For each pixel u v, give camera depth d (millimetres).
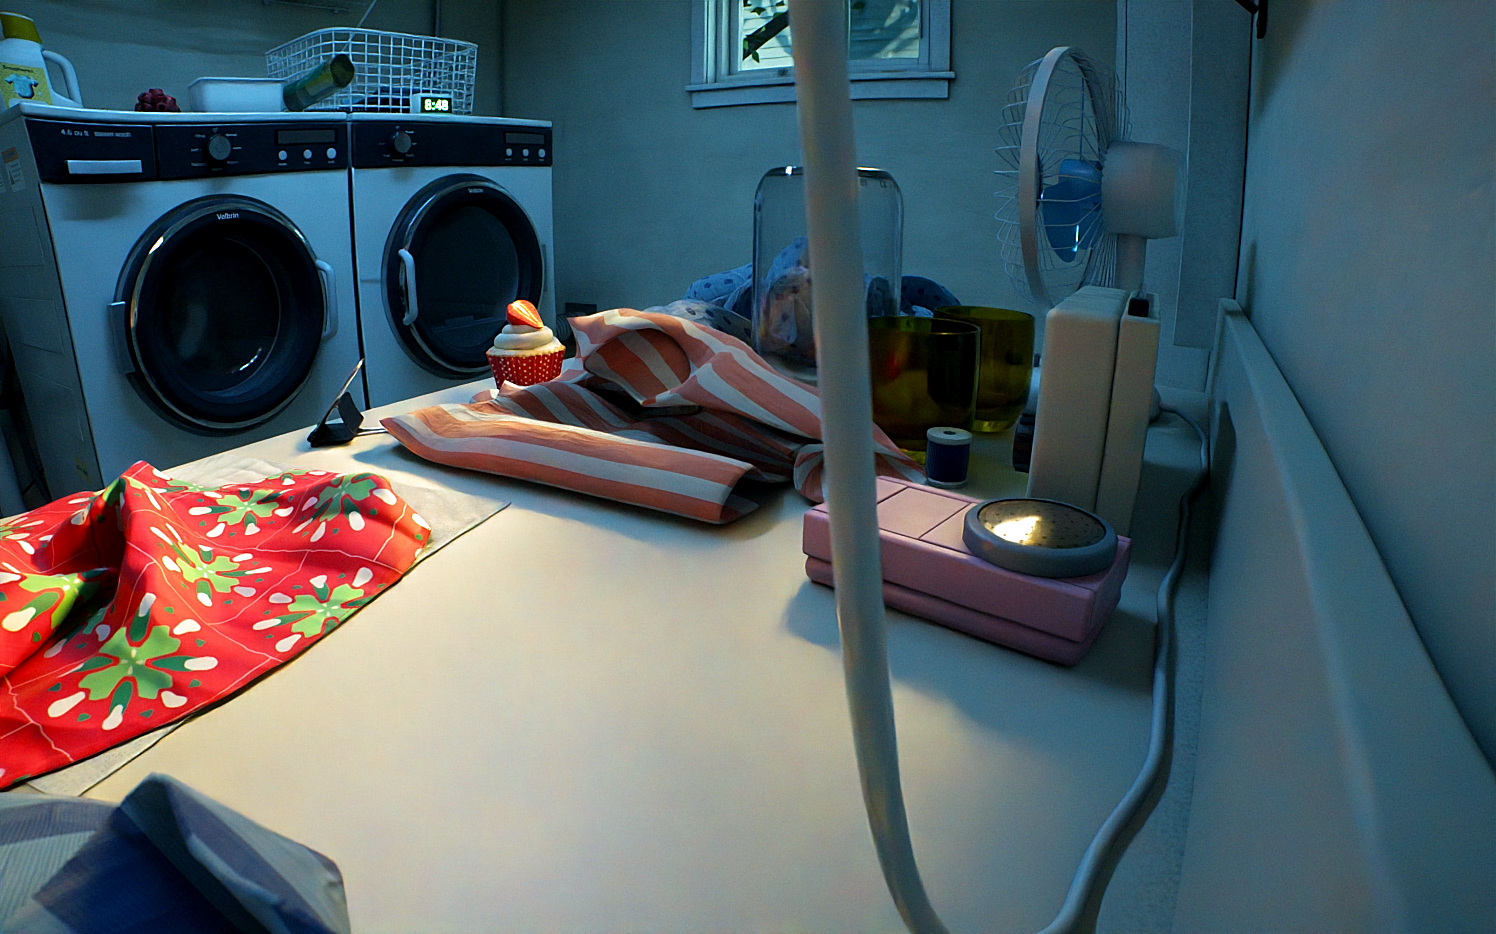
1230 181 717
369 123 1654
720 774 223
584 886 180
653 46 2586
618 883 181
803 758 231
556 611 314
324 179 1596
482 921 166
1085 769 221
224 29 1954
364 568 329
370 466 484
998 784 217
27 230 1196
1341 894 63
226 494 392
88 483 1369
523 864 185
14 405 1619
